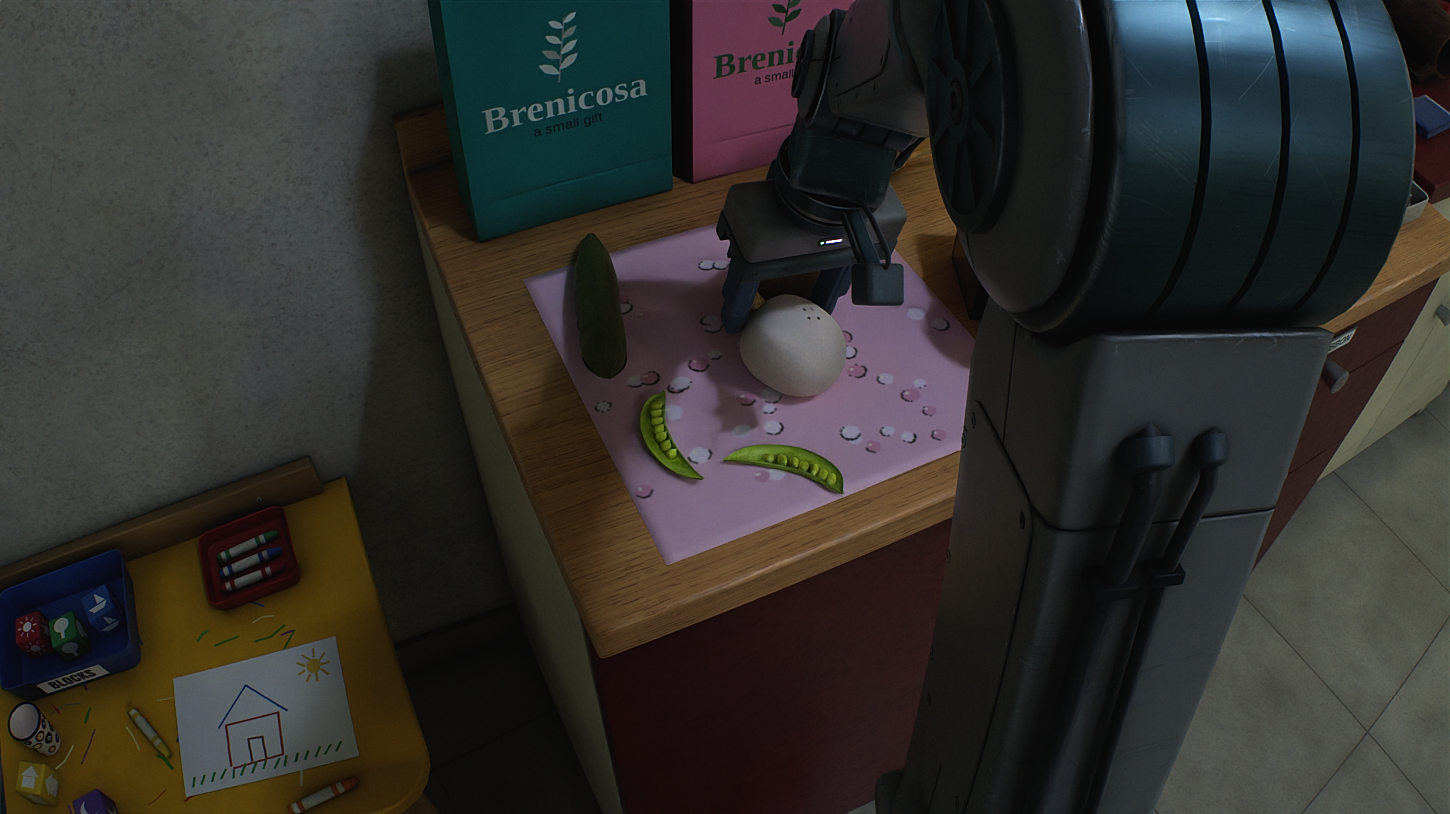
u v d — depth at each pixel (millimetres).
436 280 910
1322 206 157
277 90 797
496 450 844
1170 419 192
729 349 752
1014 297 195
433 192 888
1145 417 191
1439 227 912
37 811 848
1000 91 169
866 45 396
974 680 269
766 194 608
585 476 674
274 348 997
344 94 833
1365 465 1819
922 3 278
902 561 755
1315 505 1752
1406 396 1645
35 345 838
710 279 805
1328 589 1619
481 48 703
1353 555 1668
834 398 720
